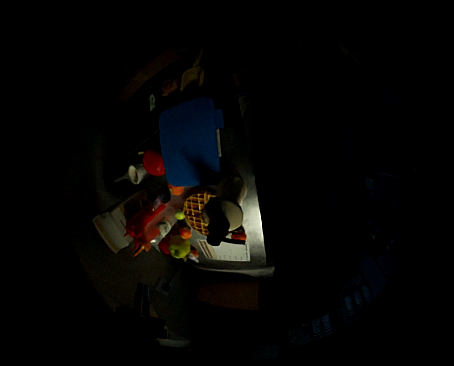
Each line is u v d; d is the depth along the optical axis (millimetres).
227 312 642
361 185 746
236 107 209
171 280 385
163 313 181
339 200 1141
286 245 1160
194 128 154
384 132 279
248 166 257
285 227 1360
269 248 554
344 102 663
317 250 972
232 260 408
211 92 197
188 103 138
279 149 1016
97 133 135
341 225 994
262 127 834
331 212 1221
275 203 1236
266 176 1130
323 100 160
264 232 683
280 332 287
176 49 105
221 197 158
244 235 306
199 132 156
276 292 811
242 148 243
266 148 1027
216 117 151
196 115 145
